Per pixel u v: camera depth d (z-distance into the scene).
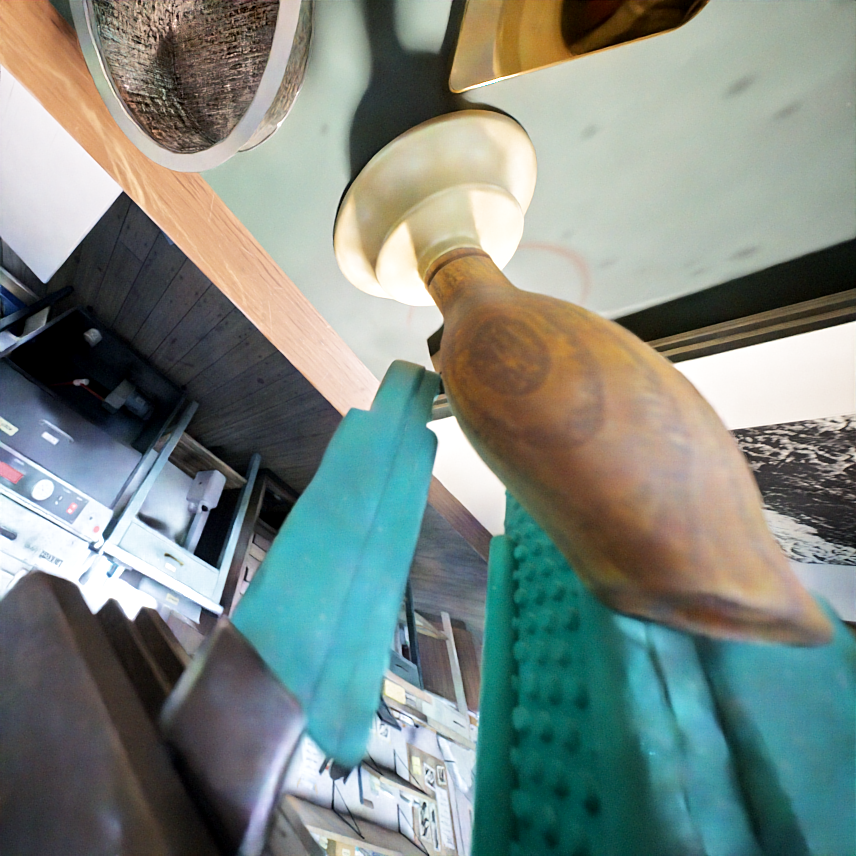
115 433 1.744
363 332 0.180
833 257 0.095
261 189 0.146
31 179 0.393
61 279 1.359
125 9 0.094
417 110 0.107
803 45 0.074
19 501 0.896
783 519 0.147
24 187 0.407
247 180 0.146
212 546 1.737
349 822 1.696
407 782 2.054
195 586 1.223
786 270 0.101
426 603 2.615
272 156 0.135
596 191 0.105
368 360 0.194
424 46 0.097
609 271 0.118
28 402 1.044
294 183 0.139
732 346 0.109
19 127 0.346
